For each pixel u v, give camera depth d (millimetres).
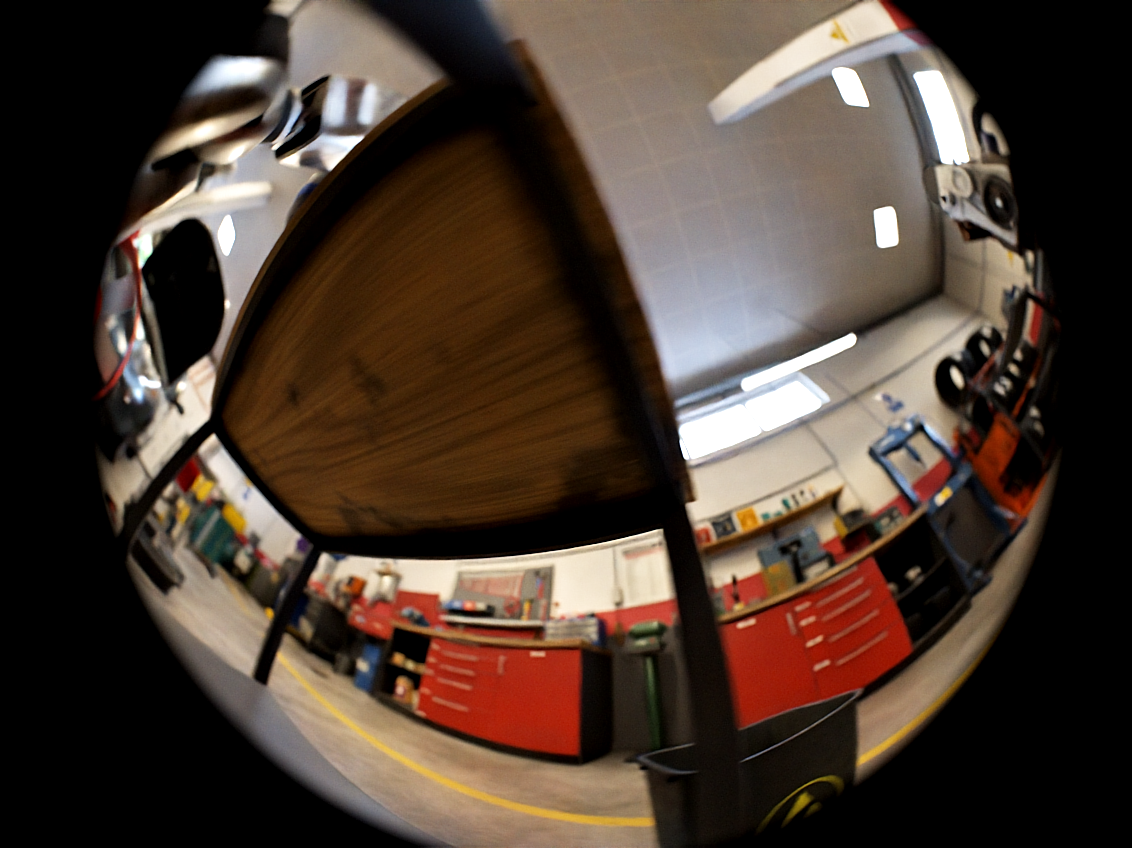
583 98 2214
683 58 1827
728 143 2367
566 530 448
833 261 2921
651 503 429
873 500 1578
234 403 395
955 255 1833
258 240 2651
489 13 60
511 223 255
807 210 2635
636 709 1184
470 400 360
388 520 539
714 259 3104
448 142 209
